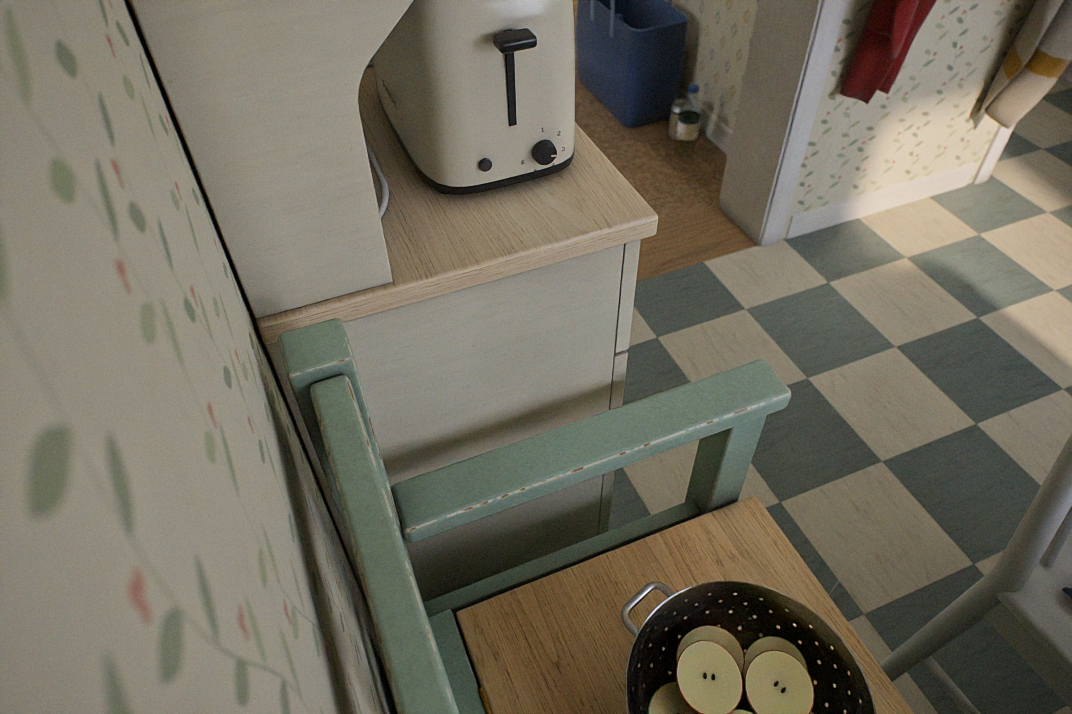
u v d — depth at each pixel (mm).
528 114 702
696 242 2063
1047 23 1730
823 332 1815
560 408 887
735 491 968
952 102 1955
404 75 694
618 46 2340
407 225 719
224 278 527
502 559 1085
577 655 841
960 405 1652
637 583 899
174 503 212
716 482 931
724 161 2335
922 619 1324
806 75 1690
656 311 1878
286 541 424
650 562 917
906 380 1705
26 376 137
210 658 200
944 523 1454
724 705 715
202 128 509
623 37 2295
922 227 2087
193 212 466
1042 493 792
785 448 1583
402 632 420
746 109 1918
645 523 983
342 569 804
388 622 424
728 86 2262
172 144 467
